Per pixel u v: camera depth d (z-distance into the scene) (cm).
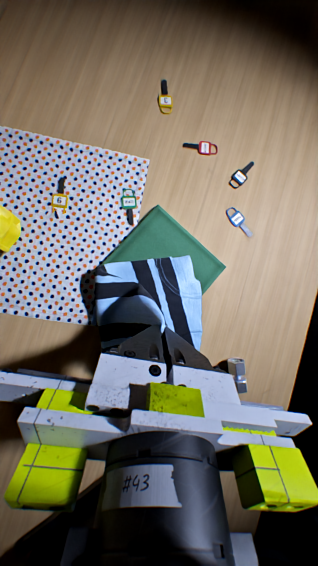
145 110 32.0
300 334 32.9
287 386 32.2
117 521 6.9
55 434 9.1
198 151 32.6
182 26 33.4
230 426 11.0
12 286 28.4
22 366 28.2
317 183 34.7
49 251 29.2
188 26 33.5
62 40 31.1
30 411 8.8
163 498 7.0
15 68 30.1
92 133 30.9
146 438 8.7
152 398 9.6
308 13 36.3
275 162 34.0
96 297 27.3
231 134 33.4
